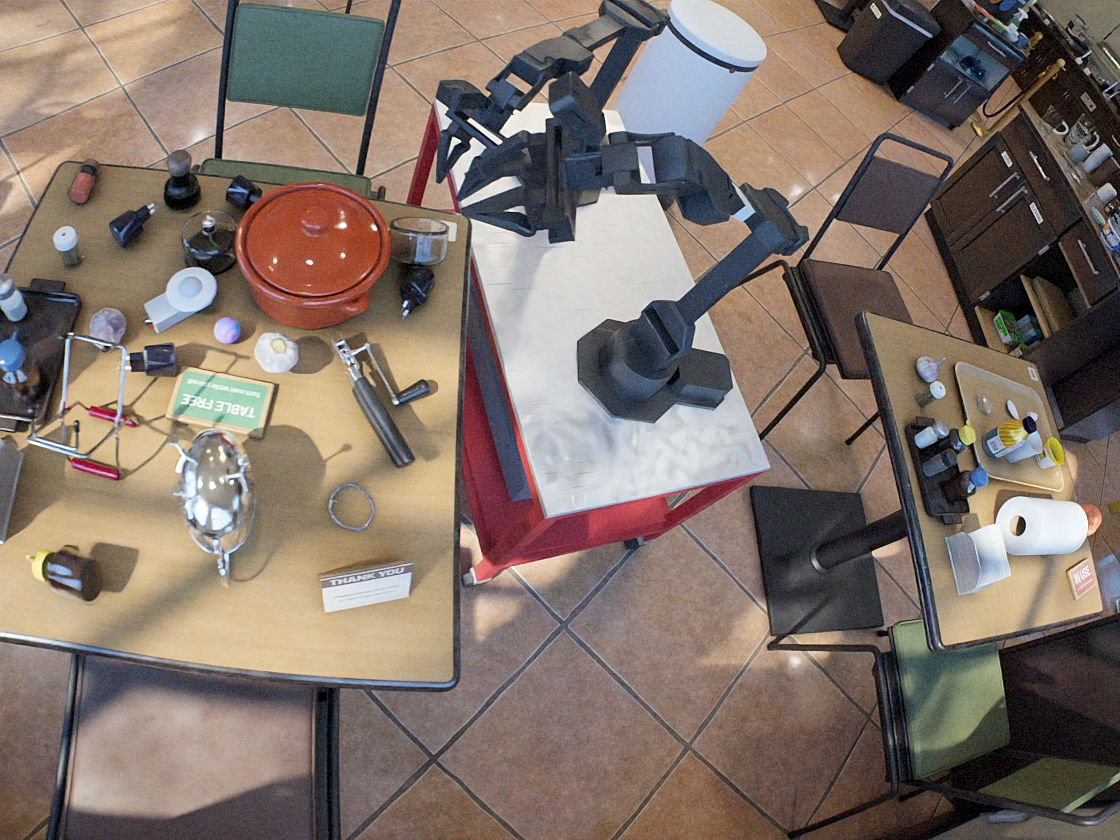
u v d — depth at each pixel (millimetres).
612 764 1461
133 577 650
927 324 2801
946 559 1181
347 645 729
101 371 730
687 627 1702
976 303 2883
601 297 1292
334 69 1167
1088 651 1453
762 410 2147
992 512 1304
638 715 1543
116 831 671
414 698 1364
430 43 2353
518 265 1247
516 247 1265
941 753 1273
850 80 3760
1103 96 5080
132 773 716
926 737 1277
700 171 643
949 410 1389
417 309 970
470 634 1480
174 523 701
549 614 1577
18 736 953
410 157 2046
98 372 728
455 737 1360
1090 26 5645
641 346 1158
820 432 2212
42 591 588
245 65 1104
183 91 1806
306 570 748
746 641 1749
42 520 621
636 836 1394
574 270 1296
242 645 676
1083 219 2310
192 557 694
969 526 1251
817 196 2888
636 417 1187
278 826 777
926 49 3676
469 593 1524
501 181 1329
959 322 2941
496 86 851
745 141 2856
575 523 1471
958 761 1289
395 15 1115
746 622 1776
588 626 1601
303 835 787
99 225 807
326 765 888
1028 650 1648
